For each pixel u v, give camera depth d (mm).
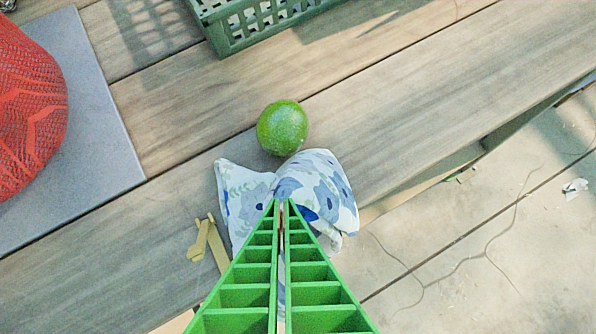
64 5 423
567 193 1162
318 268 140
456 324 1035
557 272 1078
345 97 364
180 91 373
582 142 1232
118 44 397
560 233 1121
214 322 118
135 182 330
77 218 334
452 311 1048
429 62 377
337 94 365
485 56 378
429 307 1054
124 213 326
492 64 374
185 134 354
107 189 329
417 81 369
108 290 302
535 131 1253
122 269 308
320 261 148
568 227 1127
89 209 325
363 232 1141
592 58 374
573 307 1040
